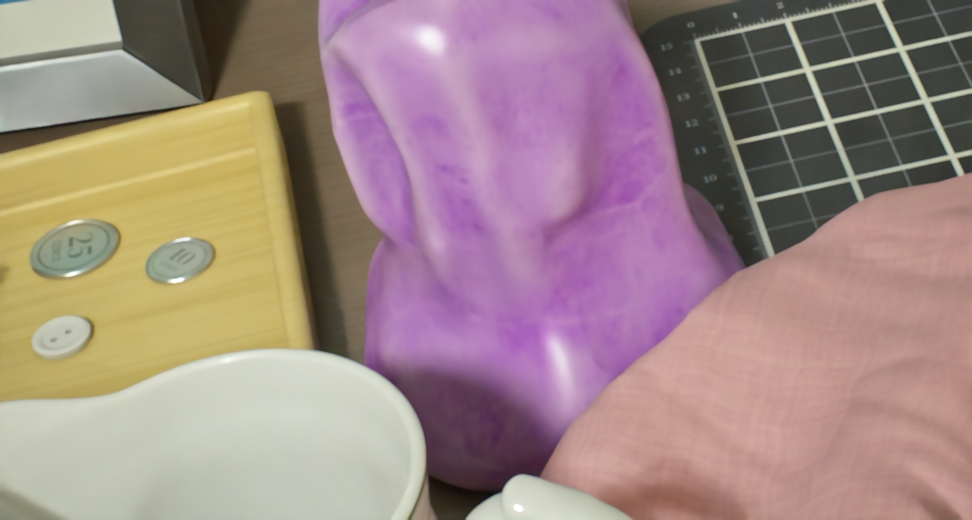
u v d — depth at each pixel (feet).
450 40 1.614
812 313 1.728
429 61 1.615
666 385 1.687
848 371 1.679
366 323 1.877
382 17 1.626
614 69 1.678
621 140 1.701
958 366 1.613
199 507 1.549
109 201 2.156
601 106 1.678
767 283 1.750
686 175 2.041
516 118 1.643
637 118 1.701
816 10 2.207
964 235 1.739
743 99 2.115
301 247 2.047
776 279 1.754
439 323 1.767
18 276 2.089
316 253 2.060
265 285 2.015
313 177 2.152
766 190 2.004
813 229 1.952
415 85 1.624
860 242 1.789
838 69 2.126
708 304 1.737
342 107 1.687
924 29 2.152
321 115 2.230
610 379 1.733
